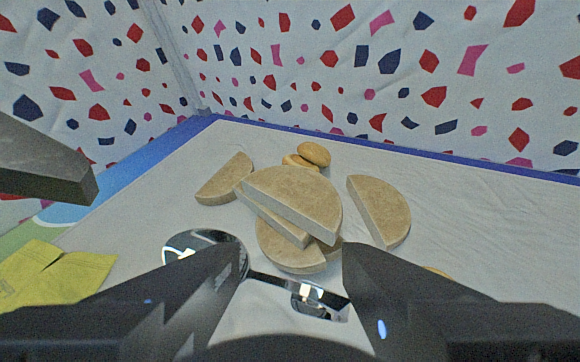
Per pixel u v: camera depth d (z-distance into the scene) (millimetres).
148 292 67
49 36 371
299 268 235
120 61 471
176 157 508
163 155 521
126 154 528
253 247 315
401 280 74
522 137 348
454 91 347
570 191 332
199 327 70
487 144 378
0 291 300
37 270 319
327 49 391
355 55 377
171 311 57
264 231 274
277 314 248
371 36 348
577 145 323
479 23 284
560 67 278
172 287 70
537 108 315
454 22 294
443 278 76
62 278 274
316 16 364
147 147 556
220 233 145
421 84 362
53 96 393
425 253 283
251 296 265
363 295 84
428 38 318
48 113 393
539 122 325
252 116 599
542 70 287
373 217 298
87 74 427
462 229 303
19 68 351
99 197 431
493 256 272
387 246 270
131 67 492
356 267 93
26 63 356
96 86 444
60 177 89
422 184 371
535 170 370
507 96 322
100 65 442
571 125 311
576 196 324
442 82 346
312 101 479
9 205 378
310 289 93
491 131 362
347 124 479
